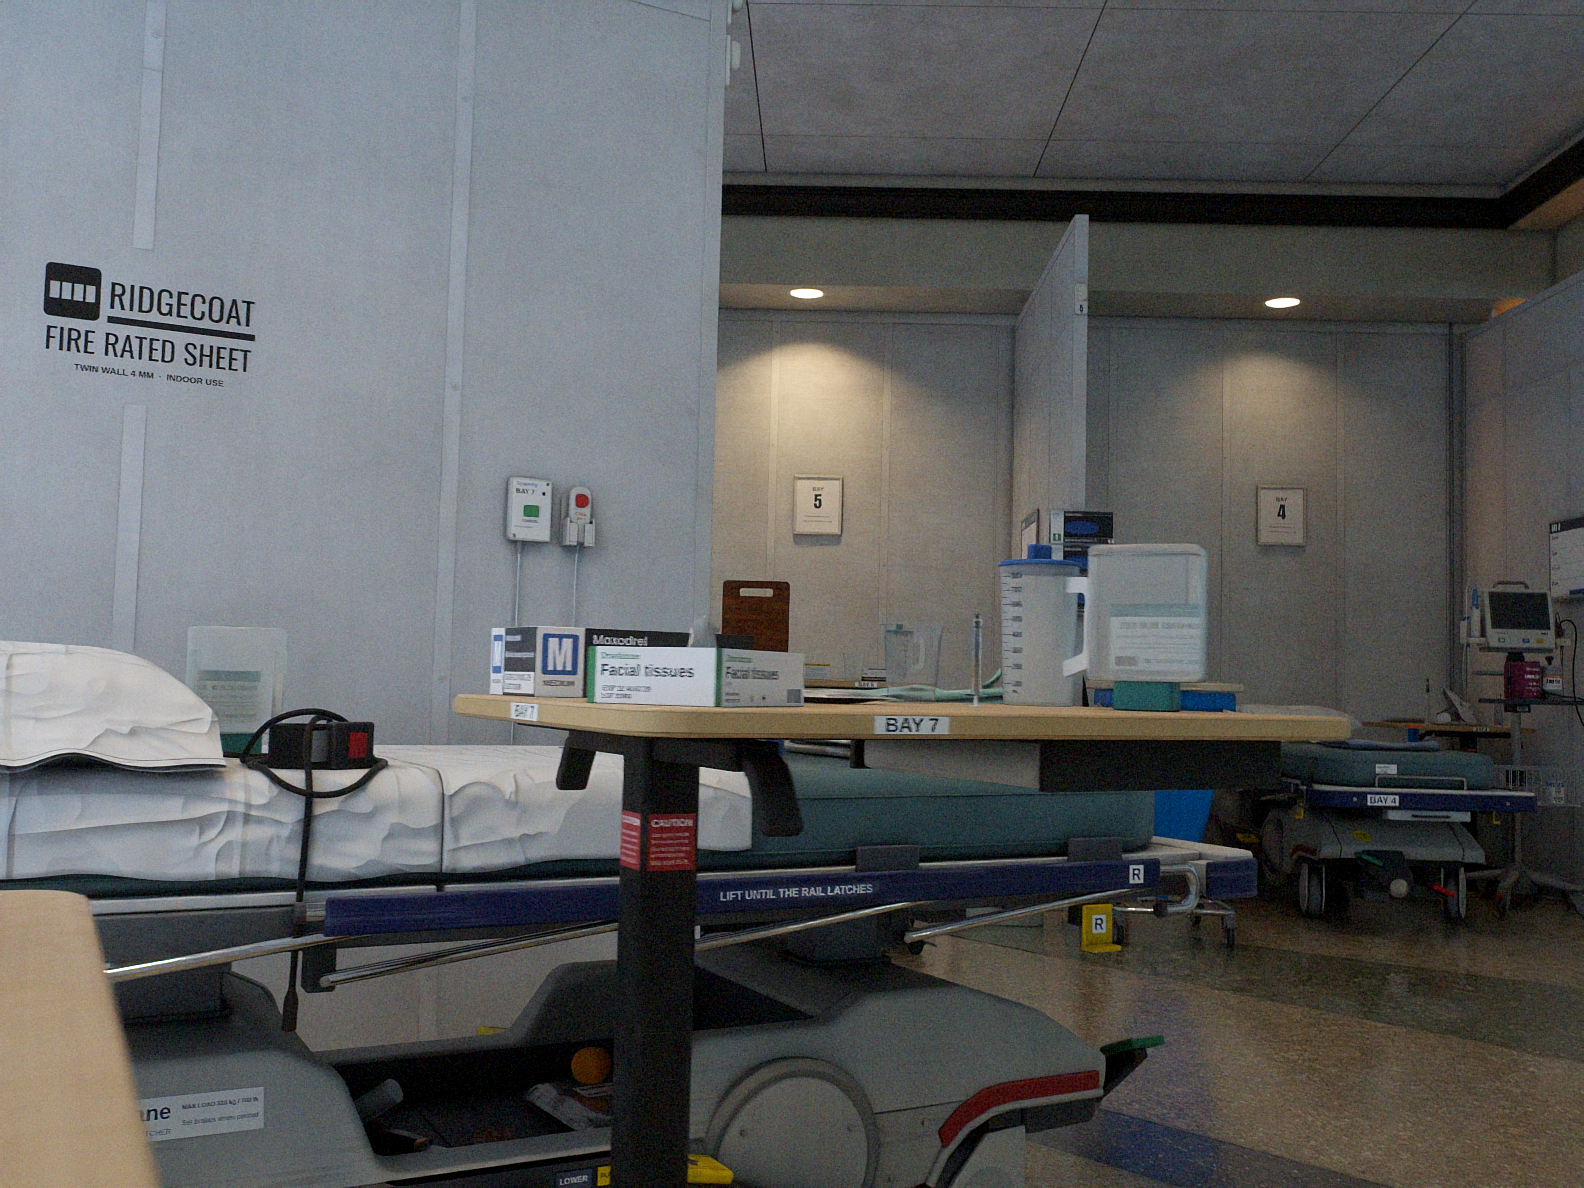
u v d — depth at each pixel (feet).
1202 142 21.543
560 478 9.964
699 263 10.542
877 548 24.535
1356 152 21.772
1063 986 13.750
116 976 4.869
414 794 5.577
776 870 6.311
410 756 6.595
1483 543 23.572
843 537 24.562
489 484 9.717
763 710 3.558
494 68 9.857
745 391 24.753
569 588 9.961
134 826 5.089
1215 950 15.882
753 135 21.713
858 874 6.256
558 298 10.014
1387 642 24.255
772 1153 6.276
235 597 8.917
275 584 9.034
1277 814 19.644
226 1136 5.314
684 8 10.565
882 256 23.228
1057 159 22.376
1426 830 18.033
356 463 9.304
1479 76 19.008
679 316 10.447
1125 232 23.167
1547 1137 9.379
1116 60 18.807
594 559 10.058
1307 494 24.438
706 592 10.450
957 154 22.274
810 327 24.799
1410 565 24.328
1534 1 16.932
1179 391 24.593
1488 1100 10.210
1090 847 7.104
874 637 24.442
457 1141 6.659
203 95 8.949
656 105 10.432
